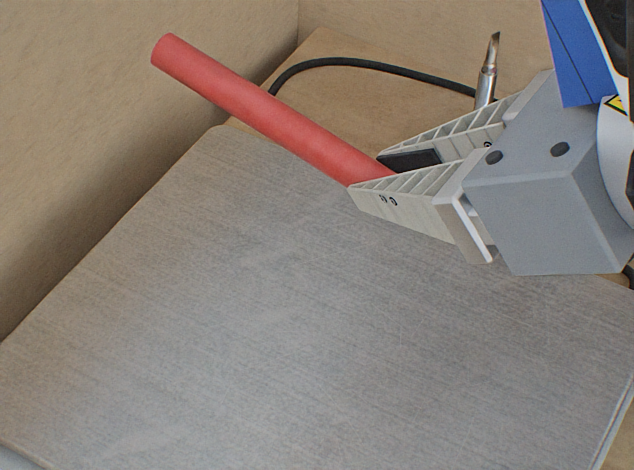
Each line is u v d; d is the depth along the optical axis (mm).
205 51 833
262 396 614
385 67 902
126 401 609
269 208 713
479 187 369
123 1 711
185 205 712
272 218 707
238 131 762
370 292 668
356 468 585
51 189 721
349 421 605
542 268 377
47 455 584
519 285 675
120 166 788
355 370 628
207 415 604
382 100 882
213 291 664
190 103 844
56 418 600
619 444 670
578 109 372
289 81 895
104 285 665
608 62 314
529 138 374
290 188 726
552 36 347
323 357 634
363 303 662
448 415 609
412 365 632
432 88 894
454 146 442
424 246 694
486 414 610
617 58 310
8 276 716
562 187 346
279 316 653
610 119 347
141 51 754
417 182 429
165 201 714
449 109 877
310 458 588
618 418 626
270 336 643
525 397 619
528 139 373
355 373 627
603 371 632
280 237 696
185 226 700
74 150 728
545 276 680
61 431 594
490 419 608
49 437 592
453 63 903
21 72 646
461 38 883
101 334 640
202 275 673
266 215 708
